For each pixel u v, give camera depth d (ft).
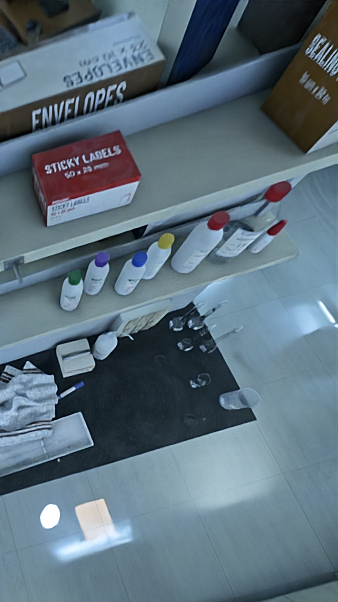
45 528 5.515
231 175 1.133
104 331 3.452
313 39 0.977
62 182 1.054
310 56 1.000
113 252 2.111
